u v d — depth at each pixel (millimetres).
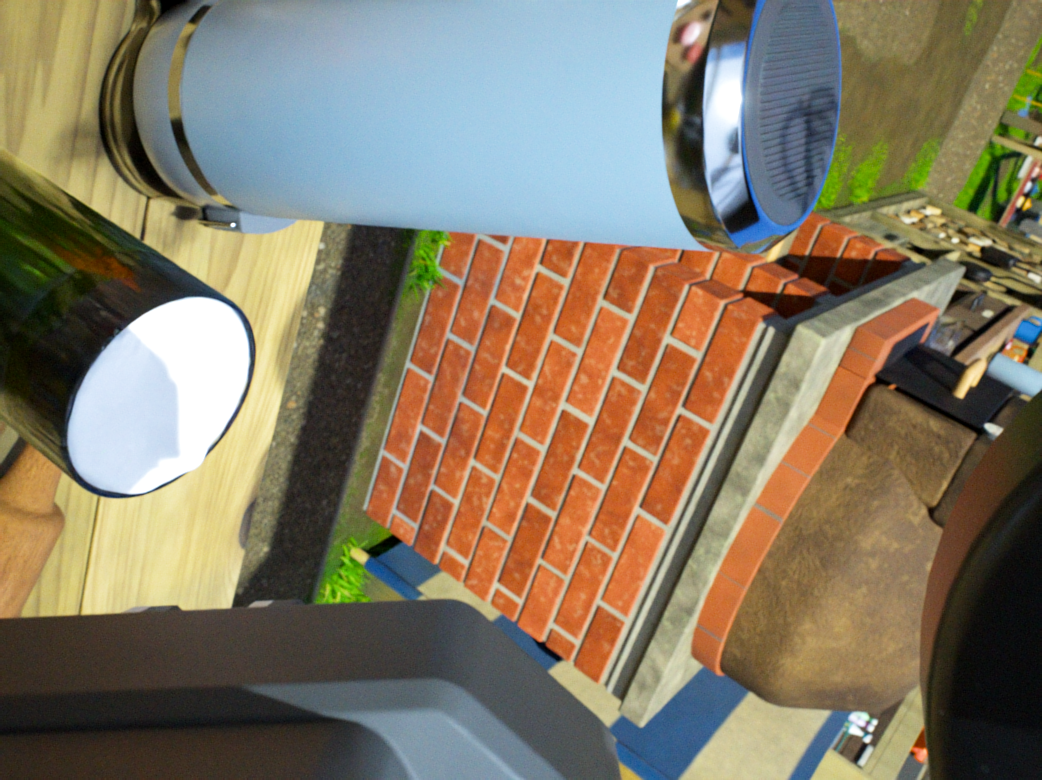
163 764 81
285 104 332
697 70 252
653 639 2084
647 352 1989
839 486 1920
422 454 2349
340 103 319
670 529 2043
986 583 266
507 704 94
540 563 2233
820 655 1951
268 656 96
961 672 272
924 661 297
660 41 258
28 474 422
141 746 84
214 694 89
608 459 2084
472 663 96
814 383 1862
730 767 2275
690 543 2018
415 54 302
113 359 280
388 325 2199
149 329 285
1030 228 5102
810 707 2113
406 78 303
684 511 2018
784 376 1827
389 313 2182
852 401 1943
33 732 88
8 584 423
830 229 2691
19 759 83
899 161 4966
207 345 302
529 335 2126
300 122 331
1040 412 283
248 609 110
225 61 347
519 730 91
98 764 82
